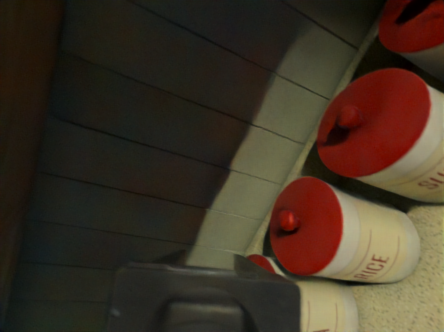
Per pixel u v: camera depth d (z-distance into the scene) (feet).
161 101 1.109
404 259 0.992
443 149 0.767
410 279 1.039
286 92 1.238
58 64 0.956
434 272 0.978
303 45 1.160
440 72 0.888
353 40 1.209
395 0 0.920
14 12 0.603
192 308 0.289
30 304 1.392
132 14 0.947
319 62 1.215
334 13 1.133
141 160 1.201
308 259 0.941
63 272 1.359
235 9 1.027
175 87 1.098
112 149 1.144
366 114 0.881
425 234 1.034
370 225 0.929
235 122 1.239
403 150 0.739
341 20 1.154
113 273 1.448
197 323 0.280
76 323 1.537
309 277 1.179
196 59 1.070
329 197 0.936
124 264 1.440
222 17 1.027
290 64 1.183
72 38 0.932
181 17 0.991
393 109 0.798
